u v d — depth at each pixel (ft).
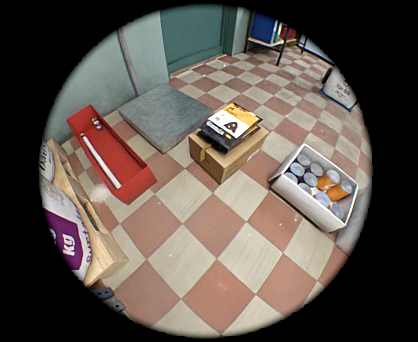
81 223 1.494
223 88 3.890
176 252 1.880
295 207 2.235
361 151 2.937
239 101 3.601
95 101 2.846
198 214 2.149
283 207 2.233
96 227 1.920
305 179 2.203
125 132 2.960
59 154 2.292
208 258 1.856
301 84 4.303
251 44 5.518
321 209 1.830
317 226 2.078
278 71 4.675
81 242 1.307
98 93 2.793
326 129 3.227
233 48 4.948
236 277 1.748
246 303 1.586
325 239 1.974
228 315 1.514
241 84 4.043
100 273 1.352
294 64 5.182
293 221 2.121
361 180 2.521
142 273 1.727
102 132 2.944
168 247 1.908
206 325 1.447
